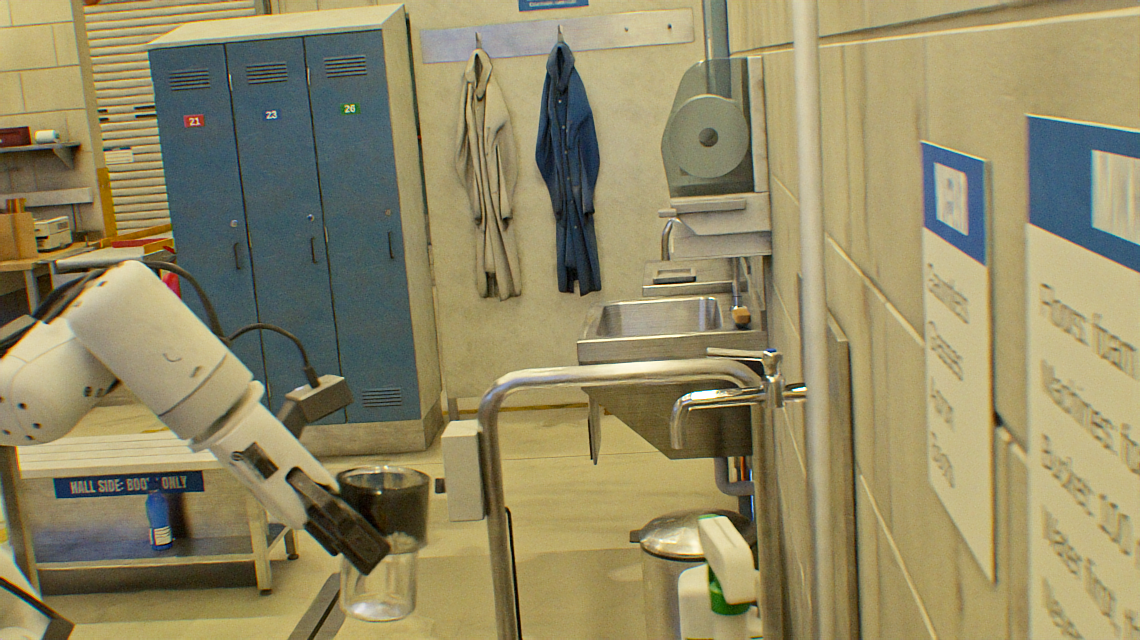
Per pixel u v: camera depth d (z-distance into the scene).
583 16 5.505
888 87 1.094
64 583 4.293
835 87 1.453
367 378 5.402
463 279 5.773
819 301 1.271
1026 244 0.684
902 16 1.007
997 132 0.731
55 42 7.114
